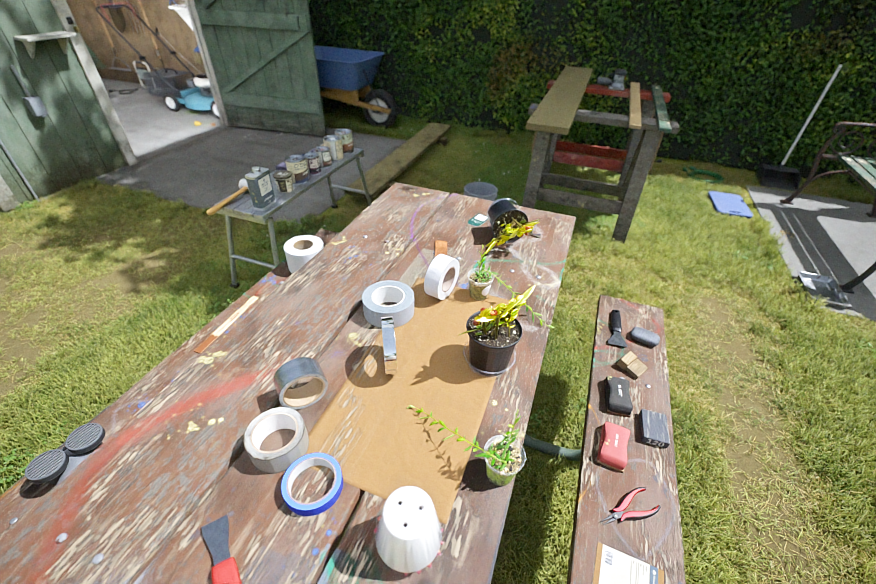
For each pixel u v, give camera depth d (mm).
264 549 622
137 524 644
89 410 1669
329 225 2865
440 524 624
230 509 665
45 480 929
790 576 1274
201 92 4718
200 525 645
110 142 3379
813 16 3157
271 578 593
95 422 1126
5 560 601
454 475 720
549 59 3946
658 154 4096
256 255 2500
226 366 896
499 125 4479
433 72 4352
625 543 928
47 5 2798
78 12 5387
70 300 2167
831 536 1377
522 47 3926
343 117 4769
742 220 2993
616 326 1463
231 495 683
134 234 2700
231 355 920
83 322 2061
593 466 1069
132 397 1192
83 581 584
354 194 3042
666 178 3617
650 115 3097
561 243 1334
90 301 2185
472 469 730
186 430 773
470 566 612
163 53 5293
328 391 852
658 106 2703
